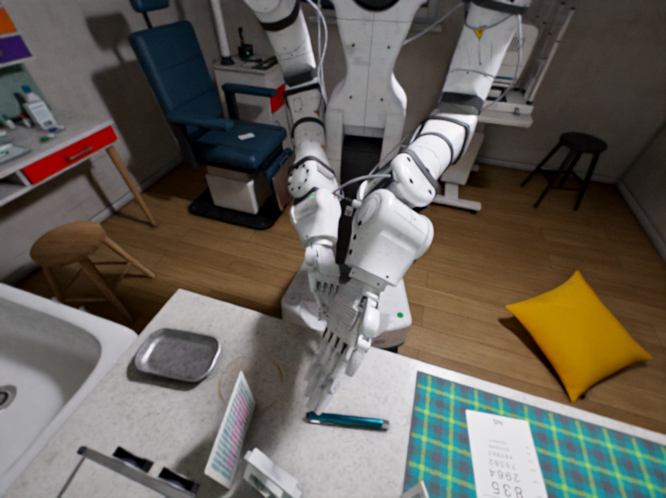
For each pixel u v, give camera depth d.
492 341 1.552
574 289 1.510
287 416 0.510
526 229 2.187
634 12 1.936
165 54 1.639
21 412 0.651
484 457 0.471
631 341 1.394
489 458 0.470
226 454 0.405
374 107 0.727
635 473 0.461
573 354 1.364
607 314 1.438
